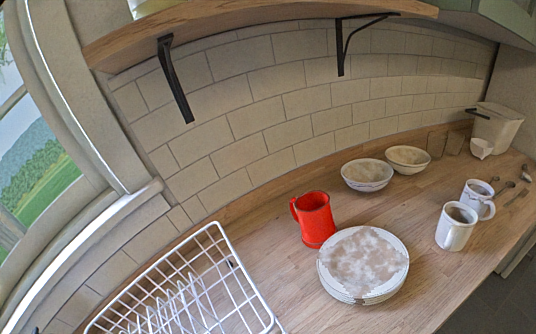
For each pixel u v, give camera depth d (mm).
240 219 568
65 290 260
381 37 395
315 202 481
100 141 187
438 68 583
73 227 241
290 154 546
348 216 568
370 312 438
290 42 302
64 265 226
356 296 402
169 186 366
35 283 192
